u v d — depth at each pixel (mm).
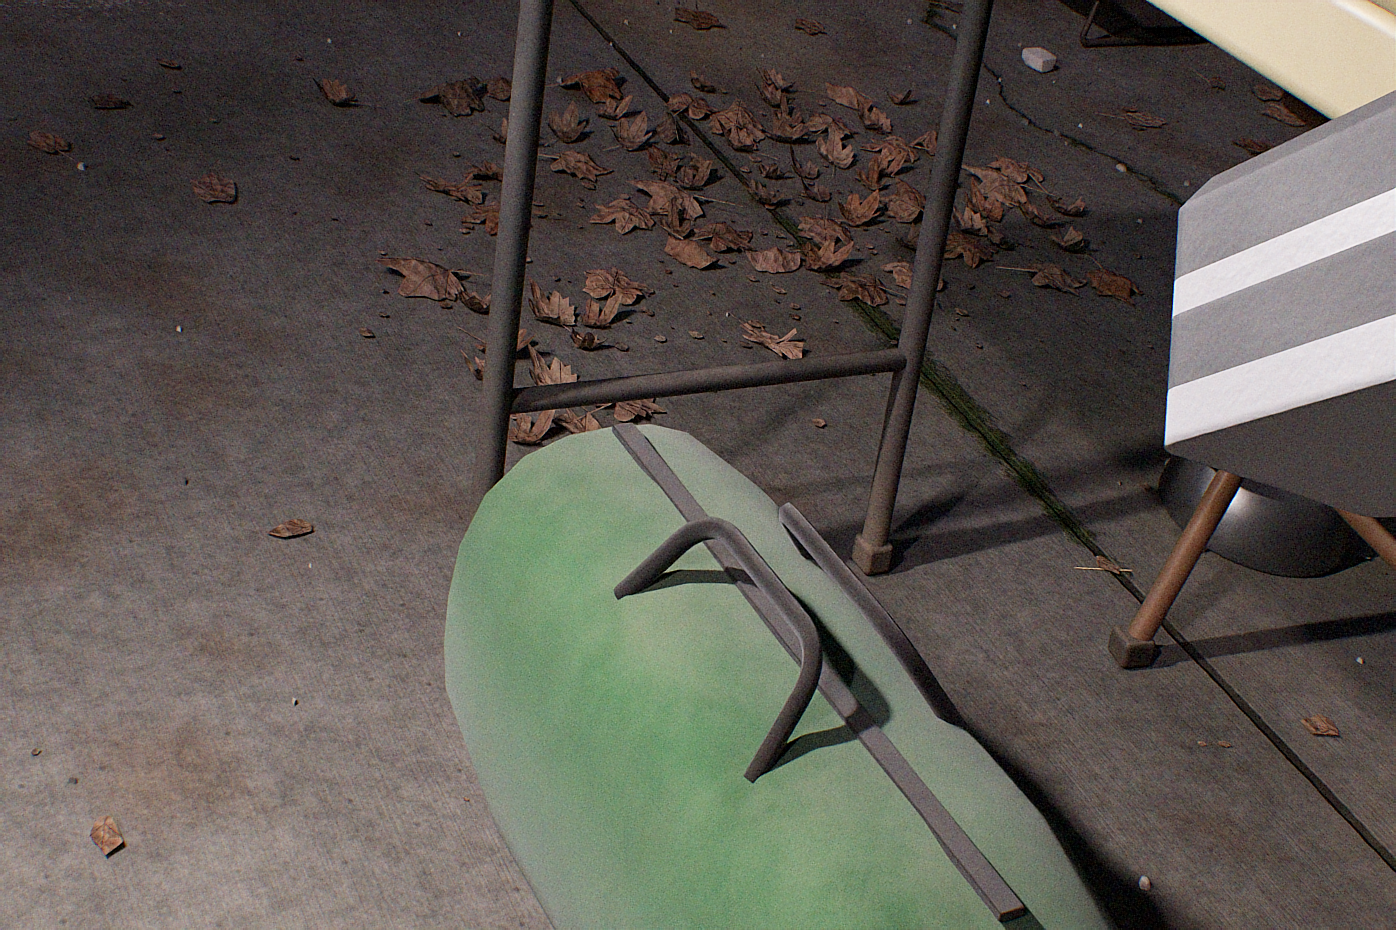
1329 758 1612
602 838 1125
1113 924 1054
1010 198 2449
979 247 2299
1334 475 124
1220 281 120
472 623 1273
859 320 2106
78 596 1482
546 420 1787
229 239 1991
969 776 1078
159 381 1748
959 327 2138
